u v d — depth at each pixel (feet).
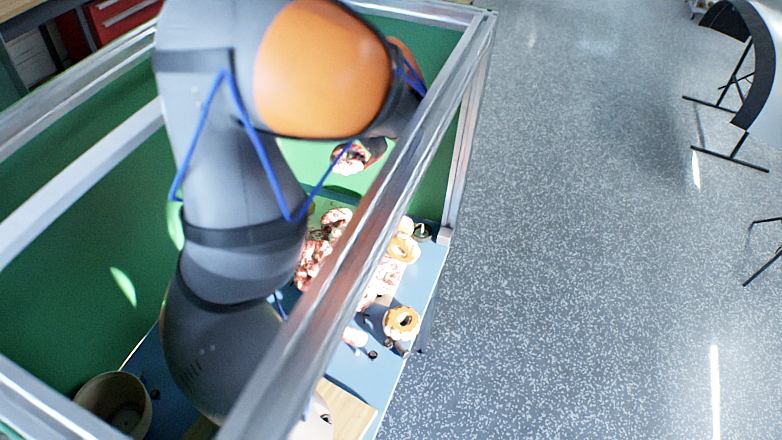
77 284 2.642
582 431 5.216
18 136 1.922
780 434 5.028
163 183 3.163
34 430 0.973
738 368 5.737
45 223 1.424
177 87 1.268
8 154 1.889
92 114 2.424
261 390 1.087
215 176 1.382
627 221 7.729
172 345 1.830
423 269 3.950
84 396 2.760
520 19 13.770
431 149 1.896
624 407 5.415
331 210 3.973
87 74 2.179
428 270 3.943
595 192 8.234
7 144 1.880
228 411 1.753
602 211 7.888
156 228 3.222
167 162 3.141
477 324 6.269
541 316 6.370
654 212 7.906
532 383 5.664
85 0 8.216
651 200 8.127
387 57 1.266
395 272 3.749
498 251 7.199
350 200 4.522
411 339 3.417
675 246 7.339
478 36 2.502
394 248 3.937
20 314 2.285
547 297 6.599
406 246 3.833
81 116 2.357
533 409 5.422
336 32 1.121
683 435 5.124
